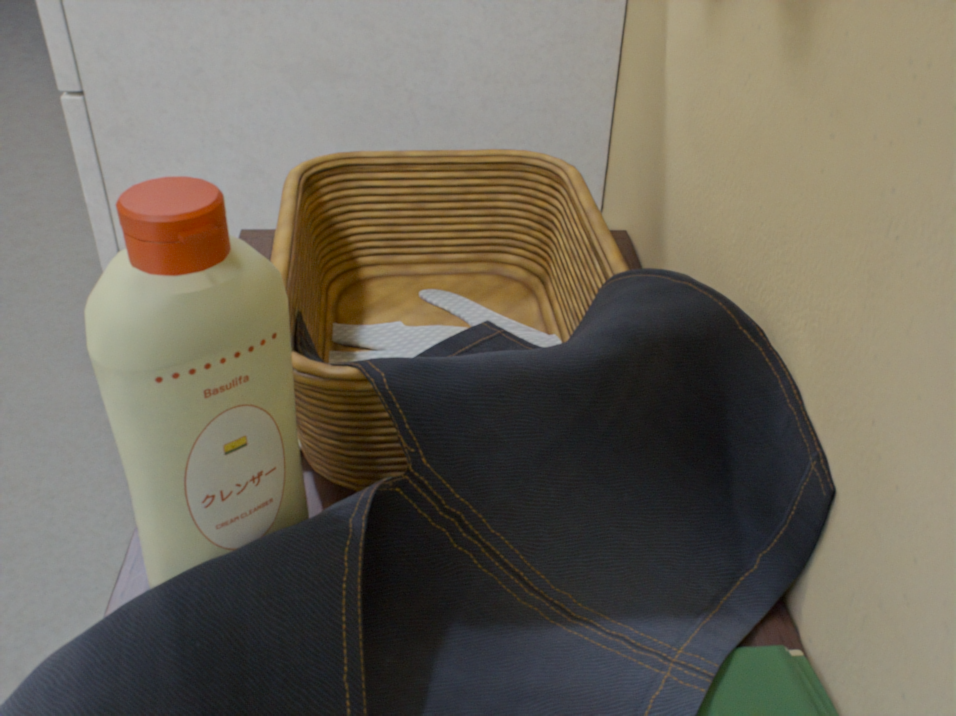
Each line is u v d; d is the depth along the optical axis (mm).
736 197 473
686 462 422
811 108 383
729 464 416
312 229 582
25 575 1054
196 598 341
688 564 415
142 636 335
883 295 325
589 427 403
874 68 331
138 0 695
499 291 614
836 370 361
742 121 464
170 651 331
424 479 392
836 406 362
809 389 386
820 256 375
